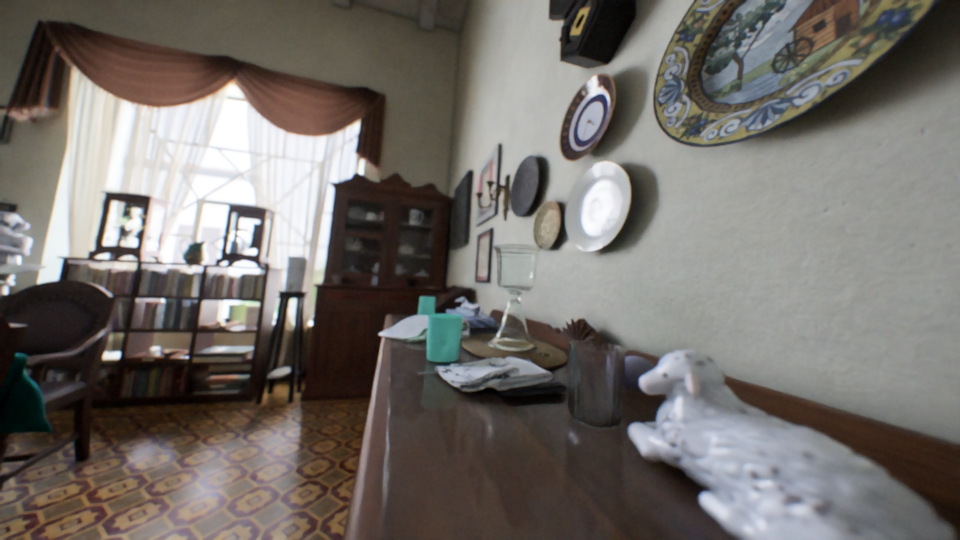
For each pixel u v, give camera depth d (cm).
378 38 321.8
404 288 253.2
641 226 63.7
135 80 240.2
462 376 47.8
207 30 277.7
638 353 56.1
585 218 80.7
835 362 34.4
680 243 54.6
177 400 211.3
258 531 110.9
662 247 58.2
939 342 28.1
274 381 239.1
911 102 30.9
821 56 37.3
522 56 143.3
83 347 136.5
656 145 61.8
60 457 147.1
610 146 75.7
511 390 42.0
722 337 46.3
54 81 232.6
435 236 283.6
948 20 29.2
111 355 212.1
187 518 115.1
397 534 19.1
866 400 32.0
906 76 31.4
